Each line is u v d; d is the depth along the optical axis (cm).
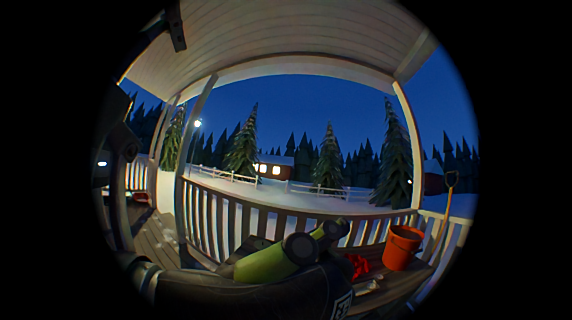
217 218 64.1
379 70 58.8
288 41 62.2
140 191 80.9
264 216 59.7
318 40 55.8
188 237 68.9
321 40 55.0
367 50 46.3
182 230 71.0
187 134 82.4
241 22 35.7
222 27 35.5
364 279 17.5
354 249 39.7
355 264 26.2
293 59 79.7
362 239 47.6
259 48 71.5
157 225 61.2
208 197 67.8
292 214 55.3
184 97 141.5
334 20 29.4
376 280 14.3
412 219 39.6
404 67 33.8
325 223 6.7
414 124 46.7
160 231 56.9
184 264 41.3
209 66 84.6
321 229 6.3
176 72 69.9
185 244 67.3
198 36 34.4
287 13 30.3
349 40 44.8
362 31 29.1
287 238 5.0
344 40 46.9
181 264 39.0
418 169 44.2
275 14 31.5
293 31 49.8
